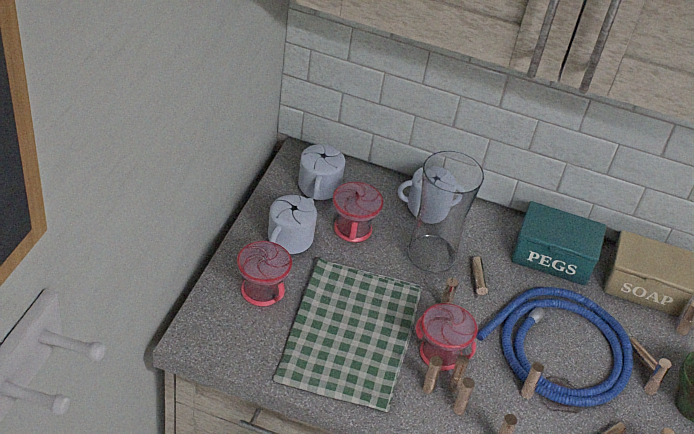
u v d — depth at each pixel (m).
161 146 1.487
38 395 1.175
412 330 1.788
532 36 1.387
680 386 1.712
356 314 1.791
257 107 1.913
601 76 1.392
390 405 1.670
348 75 1.949
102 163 1.302
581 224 1.915
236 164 1.899
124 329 1.591
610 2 1.317
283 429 1.786
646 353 1.788
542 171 1.944
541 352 1.788
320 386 1.668
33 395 1.175
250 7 1.681
